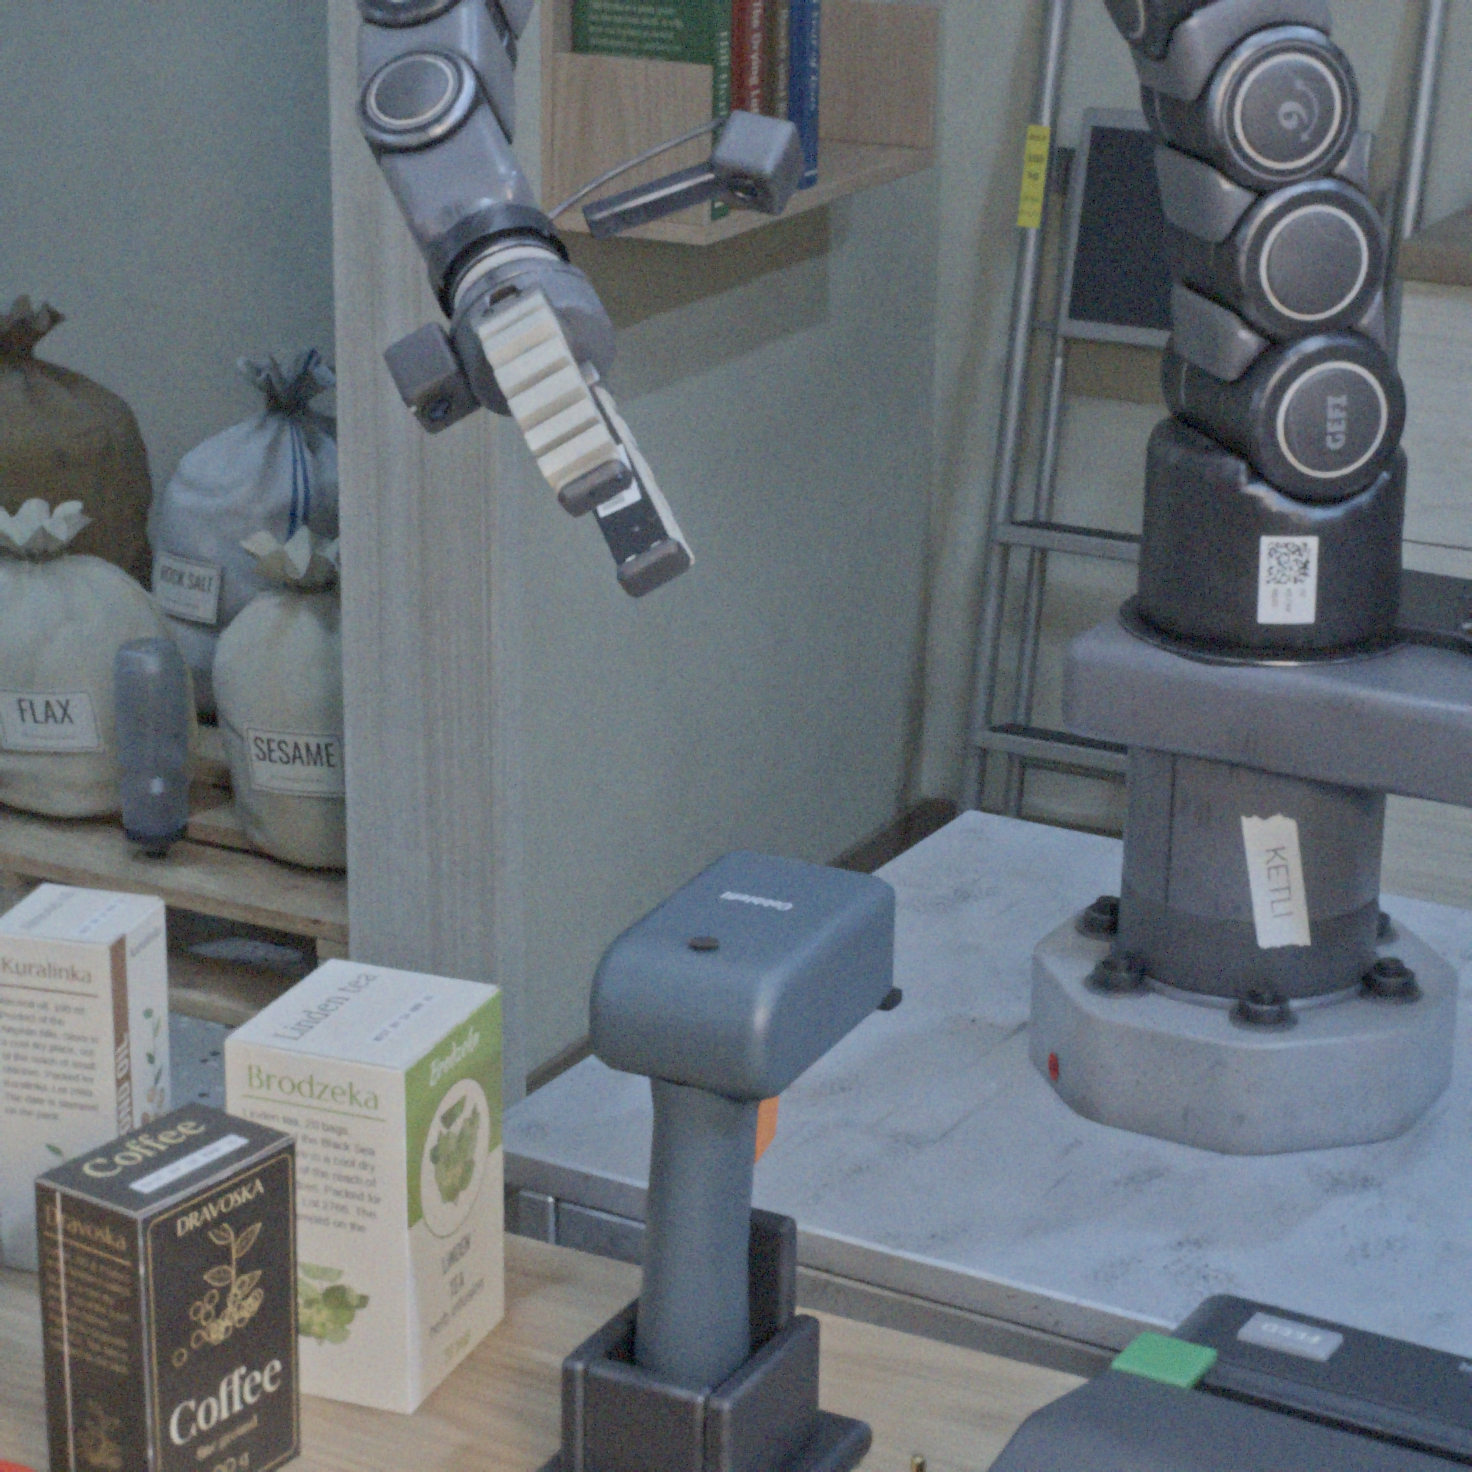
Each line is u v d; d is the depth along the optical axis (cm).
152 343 465.1
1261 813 134.2
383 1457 116.3
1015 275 395.7
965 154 405.5
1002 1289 125.4
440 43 121.4
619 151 322.8
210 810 401.1
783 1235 113.1
